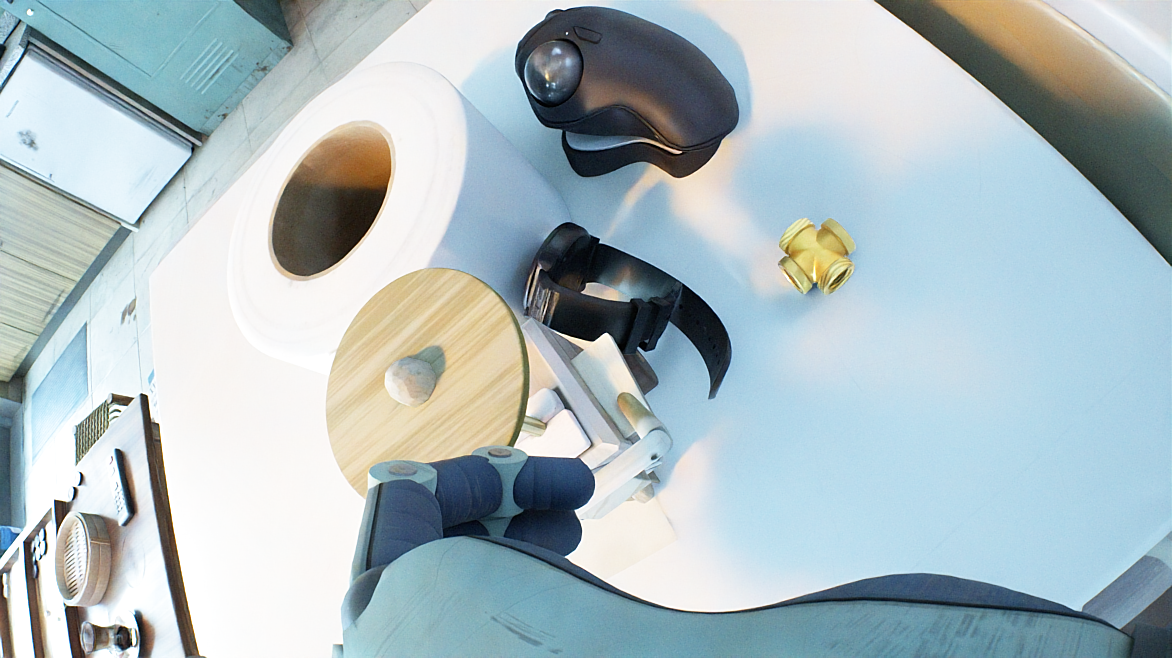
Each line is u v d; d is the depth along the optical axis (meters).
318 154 0.306
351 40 2.129
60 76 1.828
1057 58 0.300
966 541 0.205
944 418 0.226
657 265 0.312
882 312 0.253
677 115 0.293
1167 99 0.236
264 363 0.424
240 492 0.392
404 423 0.155
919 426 0.230
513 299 0.289
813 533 0.235
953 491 0.215
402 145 0.268
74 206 2.185
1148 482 0.177
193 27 2.038
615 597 0.063
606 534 0.274
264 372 0.421
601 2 0.398
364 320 0.173
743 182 0.306
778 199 0.294
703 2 0.359
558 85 0.302
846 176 0.282
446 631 0.060
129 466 1.088
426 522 0.093
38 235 2.172
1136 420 0.187
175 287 0.524
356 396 0.165
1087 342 0.207
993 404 0.218
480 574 0.064
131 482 1.068
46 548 1.157
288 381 0.406
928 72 0.279
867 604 0.050
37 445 2.353
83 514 1.056
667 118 0.295
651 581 0.257
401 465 0.113
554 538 0.128
